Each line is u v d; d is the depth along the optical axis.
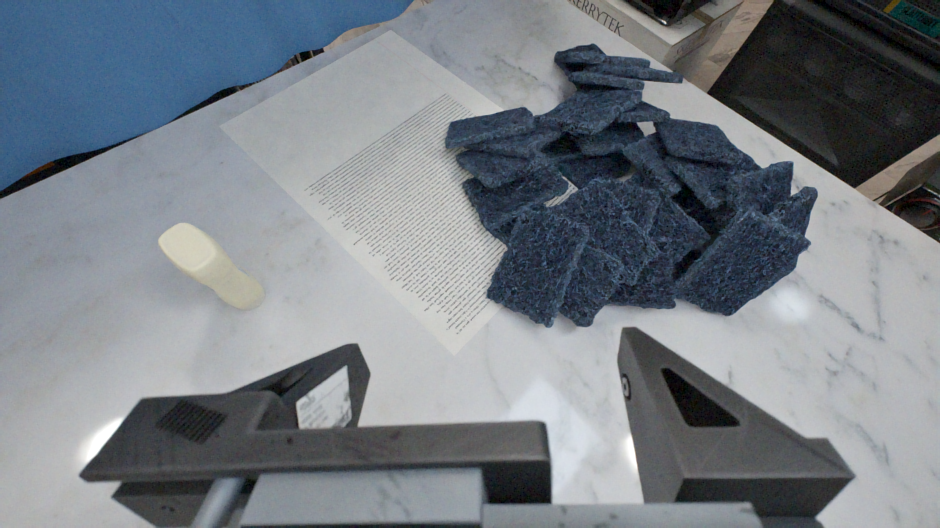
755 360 0.534
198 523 0.067
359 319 0.531
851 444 0.493
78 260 0.549
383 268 0.566
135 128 0.639
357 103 0.707
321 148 0.657
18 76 0.518
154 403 0.084
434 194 0.627
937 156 1.157
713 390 0.097
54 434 0.454
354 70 0.744
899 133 0.920
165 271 0.548
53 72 0.533
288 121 0.680
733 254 0.501
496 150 0.594
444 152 0.667
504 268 0.535
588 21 0.846
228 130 0.664
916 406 0.517
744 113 1.175
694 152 0.550
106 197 0.595
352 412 0.119
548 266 0.515
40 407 0.466
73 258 0.549
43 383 0.477
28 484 0.432
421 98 0.720
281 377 0.105
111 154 0.630
